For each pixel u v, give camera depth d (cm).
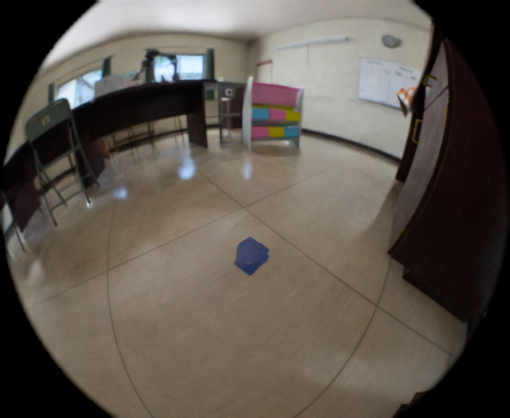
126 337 16.7
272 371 16.8
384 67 119.9
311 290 32.6
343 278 34.5
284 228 52.4
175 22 129.2
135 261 36.0
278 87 124.2
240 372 16.6
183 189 75.4
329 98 239.0
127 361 11.6
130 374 9.1
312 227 52.7
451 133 9.6
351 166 120.7
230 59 312.9
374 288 29.9
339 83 205.9
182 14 108.7
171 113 138.6
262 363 18.4
